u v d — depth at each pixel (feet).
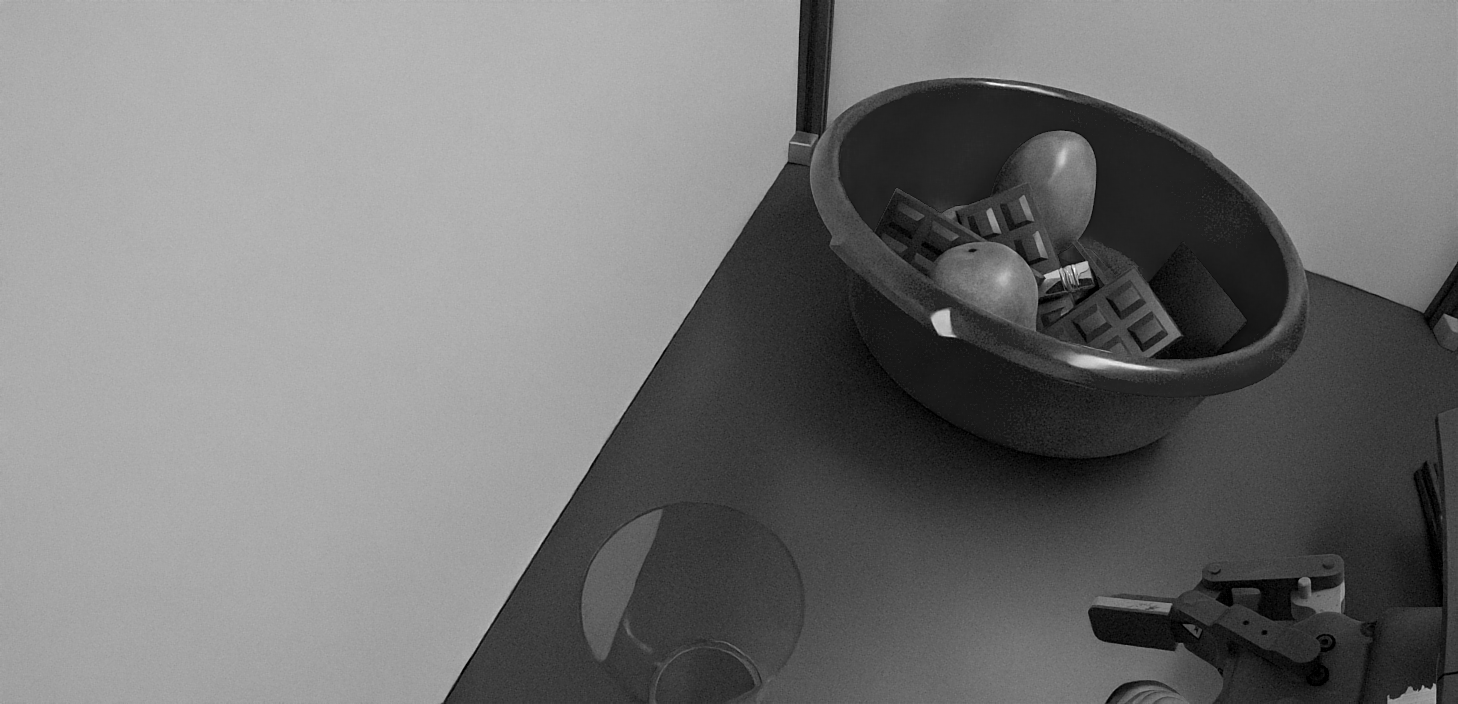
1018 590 1.219
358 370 0.758
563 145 1.056
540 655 1.169
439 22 0.723
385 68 0.671
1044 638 1.142
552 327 1.180
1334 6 1.357
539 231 1.061
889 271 1.230
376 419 0.808
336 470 0.755
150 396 0.496
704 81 1.518
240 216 0.552
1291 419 1.460
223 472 0.592
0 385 0.352
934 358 1.355
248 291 0.582
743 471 1.462
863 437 1.515
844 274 1.933
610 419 1.523
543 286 1.117
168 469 0.526
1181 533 1.268
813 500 1.402
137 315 0.469
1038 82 1.992
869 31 2.125
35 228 0.361
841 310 1.823
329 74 0.602
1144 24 1.707
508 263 1.005
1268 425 1.454
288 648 0.716
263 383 0.624
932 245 1.570
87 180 0.395
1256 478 1.344
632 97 1.224
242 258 0.566
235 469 0.607
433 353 0.889
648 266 1.505
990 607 1.200
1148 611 0.732
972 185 2.069
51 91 0.344
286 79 0.556
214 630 0.600
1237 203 1.479
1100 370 1.039
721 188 1.824
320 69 0.590
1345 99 1.503
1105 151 1.839
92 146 0.392
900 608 1.215
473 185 0.877
